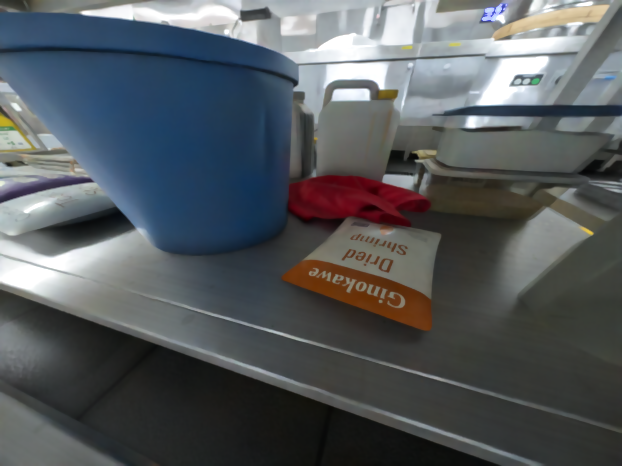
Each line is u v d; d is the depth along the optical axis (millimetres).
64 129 167
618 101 440
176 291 218
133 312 194
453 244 308
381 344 169
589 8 895
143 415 275
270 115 202
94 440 120
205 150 184
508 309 202
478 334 178
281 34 1731
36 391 298
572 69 437
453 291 223
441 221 379
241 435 259
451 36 1478
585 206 458
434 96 1135
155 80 142
